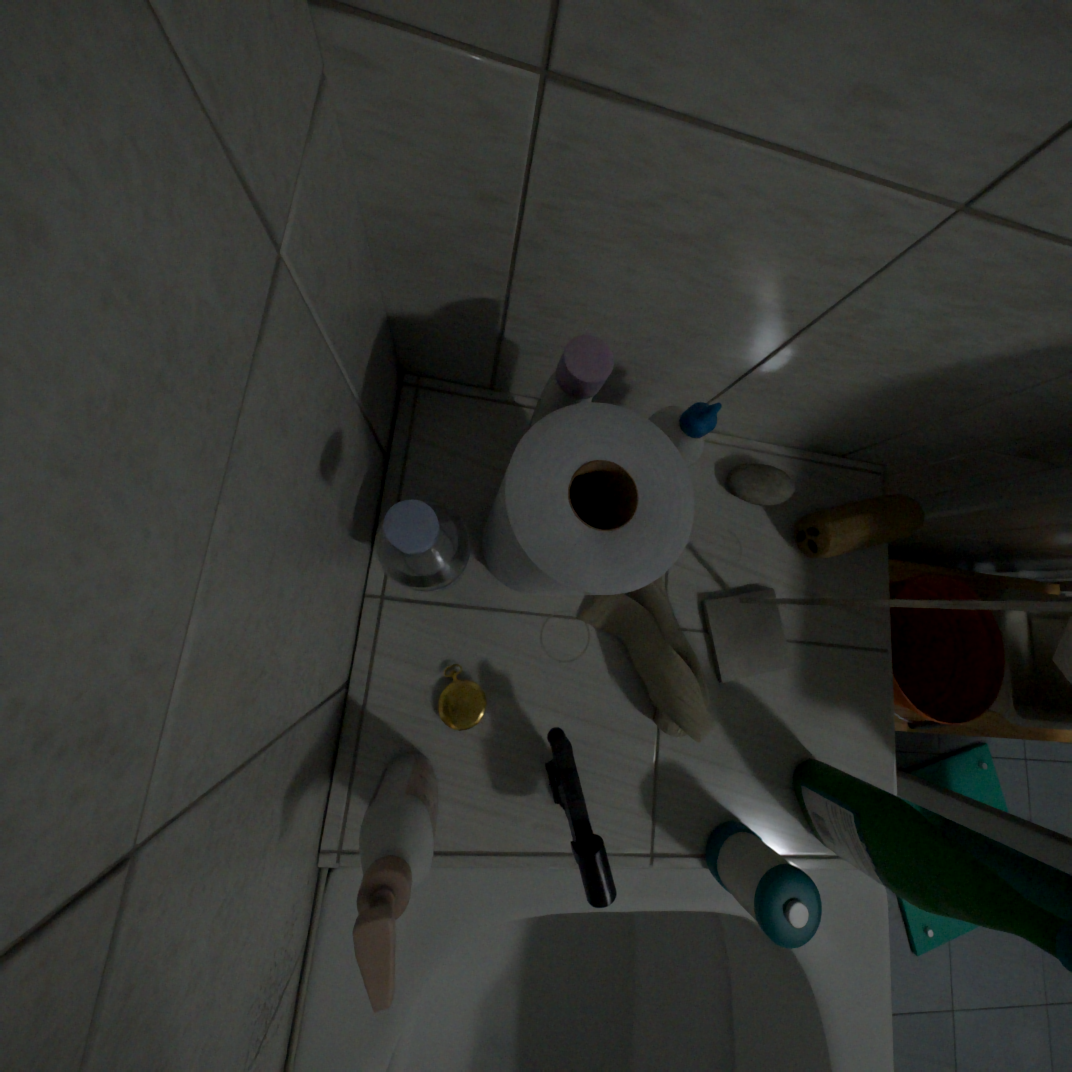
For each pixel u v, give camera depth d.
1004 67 0.176
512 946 0.810
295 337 0.208
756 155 0.218
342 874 0.412
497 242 0.289
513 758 0.434
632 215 0.258
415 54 0.192
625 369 0.422
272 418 0.196
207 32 0.126
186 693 0.160
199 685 0.168
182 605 0.150
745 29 0.173
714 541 0.514
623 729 0.459
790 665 0.497
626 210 0.256
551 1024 0.804
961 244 0.254
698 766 0.468
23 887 0.104
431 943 0.417
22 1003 0.109
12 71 0.080
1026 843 0.443
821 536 0.489
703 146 0.217
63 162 0.091
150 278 0.117
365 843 0.303
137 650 0.131
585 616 0.466
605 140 0.219
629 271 0.301
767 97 0.194
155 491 0.130
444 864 0.408
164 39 0.111
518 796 0.429
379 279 0.336
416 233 0.289
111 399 0.110
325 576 0.304
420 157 0.238
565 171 0.237
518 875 0.441
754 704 0.492
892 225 0.247
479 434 0.479
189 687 0.161
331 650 0.346
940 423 0.459
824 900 0.498
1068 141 0.198
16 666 0.095
